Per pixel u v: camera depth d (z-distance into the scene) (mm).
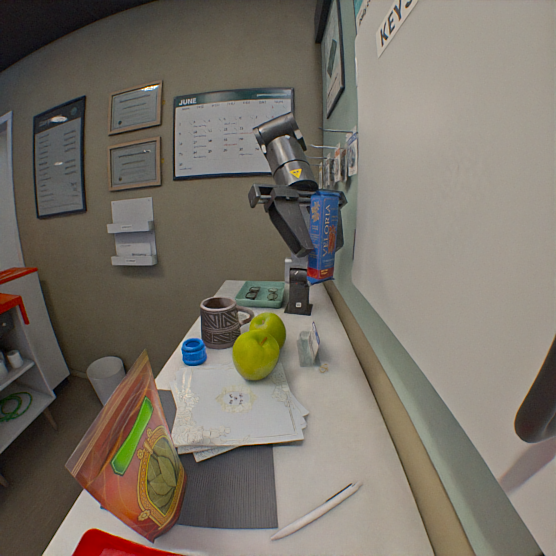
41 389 991
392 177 174
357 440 320
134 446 172
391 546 159
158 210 1129
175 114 975
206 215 1127
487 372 75
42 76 886
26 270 1115
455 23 66
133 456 165
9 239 1657
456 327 100
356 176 469
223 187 1084
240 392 412
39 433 944
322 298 906
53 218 1164
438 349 113
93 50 857
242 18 819
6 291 952
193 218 1134
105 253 1211
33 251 1239
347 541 174
